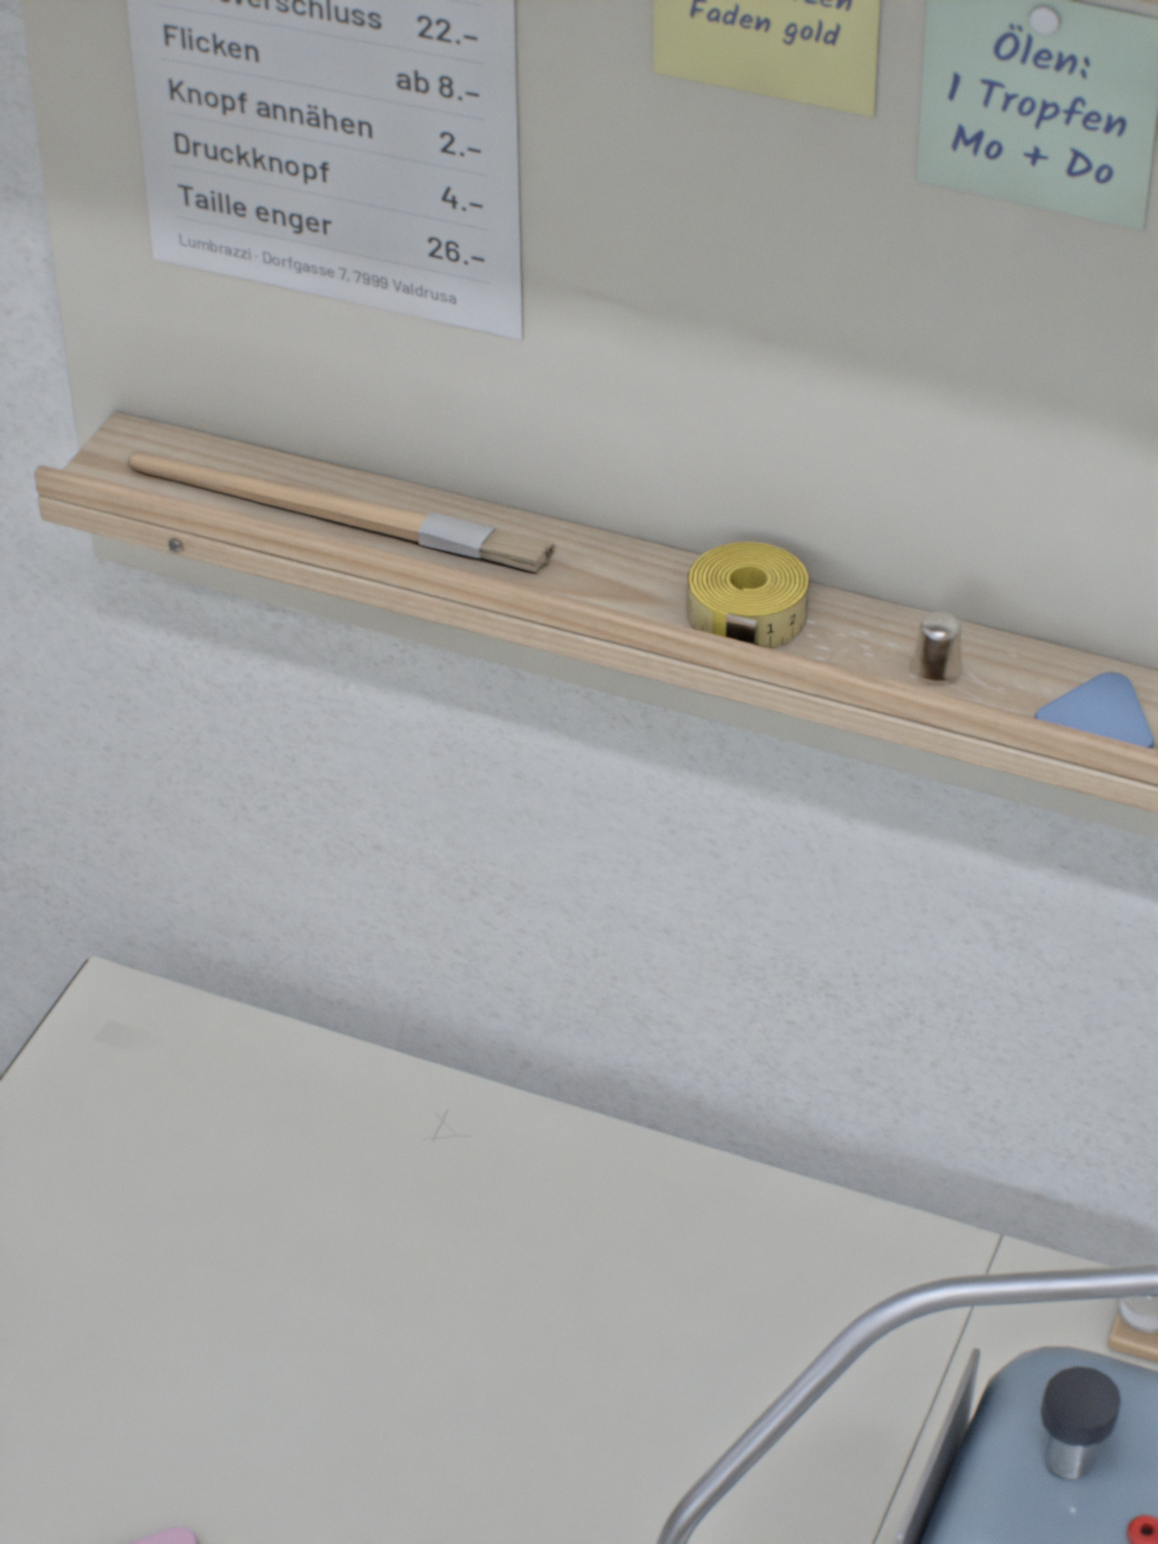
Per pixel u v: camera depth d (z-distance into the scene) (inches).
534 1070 52.49
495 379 42.12
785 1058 49.72
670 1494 44.88
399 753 48.62
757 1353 46.84
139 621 49.03
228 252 42.47
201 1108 50.67
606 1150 49.97
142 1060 51.47
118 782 51.90
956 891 45.74
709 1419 45.91
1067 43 35.19
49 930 55.49
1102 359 37.95
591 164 39.10
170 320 43.78
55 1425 45.80
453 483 43.69
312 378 43.44
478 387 42.33
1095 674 40.70
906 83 36.46
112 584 48.72
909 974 47.30
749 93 37.45
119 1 40.31
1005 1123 48.65
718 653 40.53
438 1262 48.23
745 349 40.09
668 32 37.29
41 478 43.49
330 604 46.29
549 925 49.88
